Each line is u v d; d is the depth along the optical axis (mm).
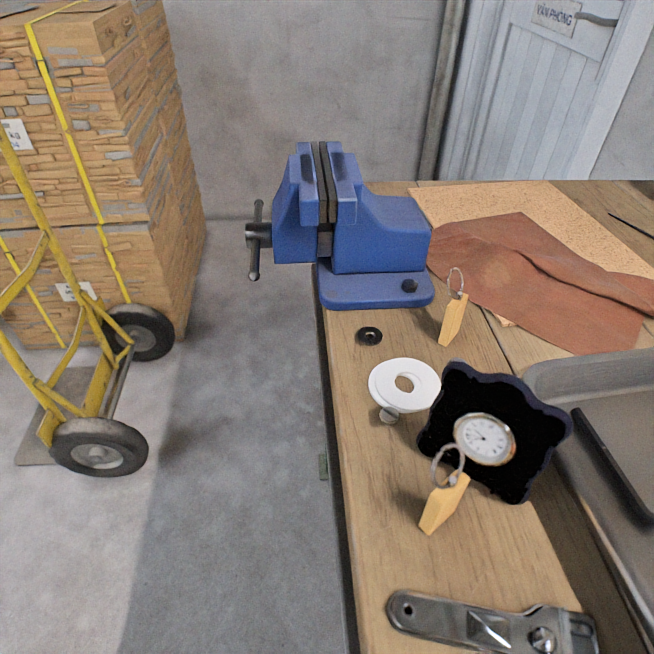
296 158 448
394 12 1667
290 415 1373
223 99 1839
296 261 468
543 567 282
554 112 1257
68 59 934
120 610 971
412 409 367
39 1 1166
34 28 891
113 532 1098
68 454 1092
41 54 926
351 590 341
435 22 1703
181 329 1571
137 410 1373
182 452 1270
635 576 242
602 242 569
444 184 691
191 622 959
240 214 2235
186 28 1643
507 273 499
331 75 1811
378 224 443
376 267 481
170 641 931
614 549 253
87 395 1297
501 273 497
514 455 293
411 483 325
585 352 425
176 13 1605
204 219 2089
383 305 462
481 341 435
